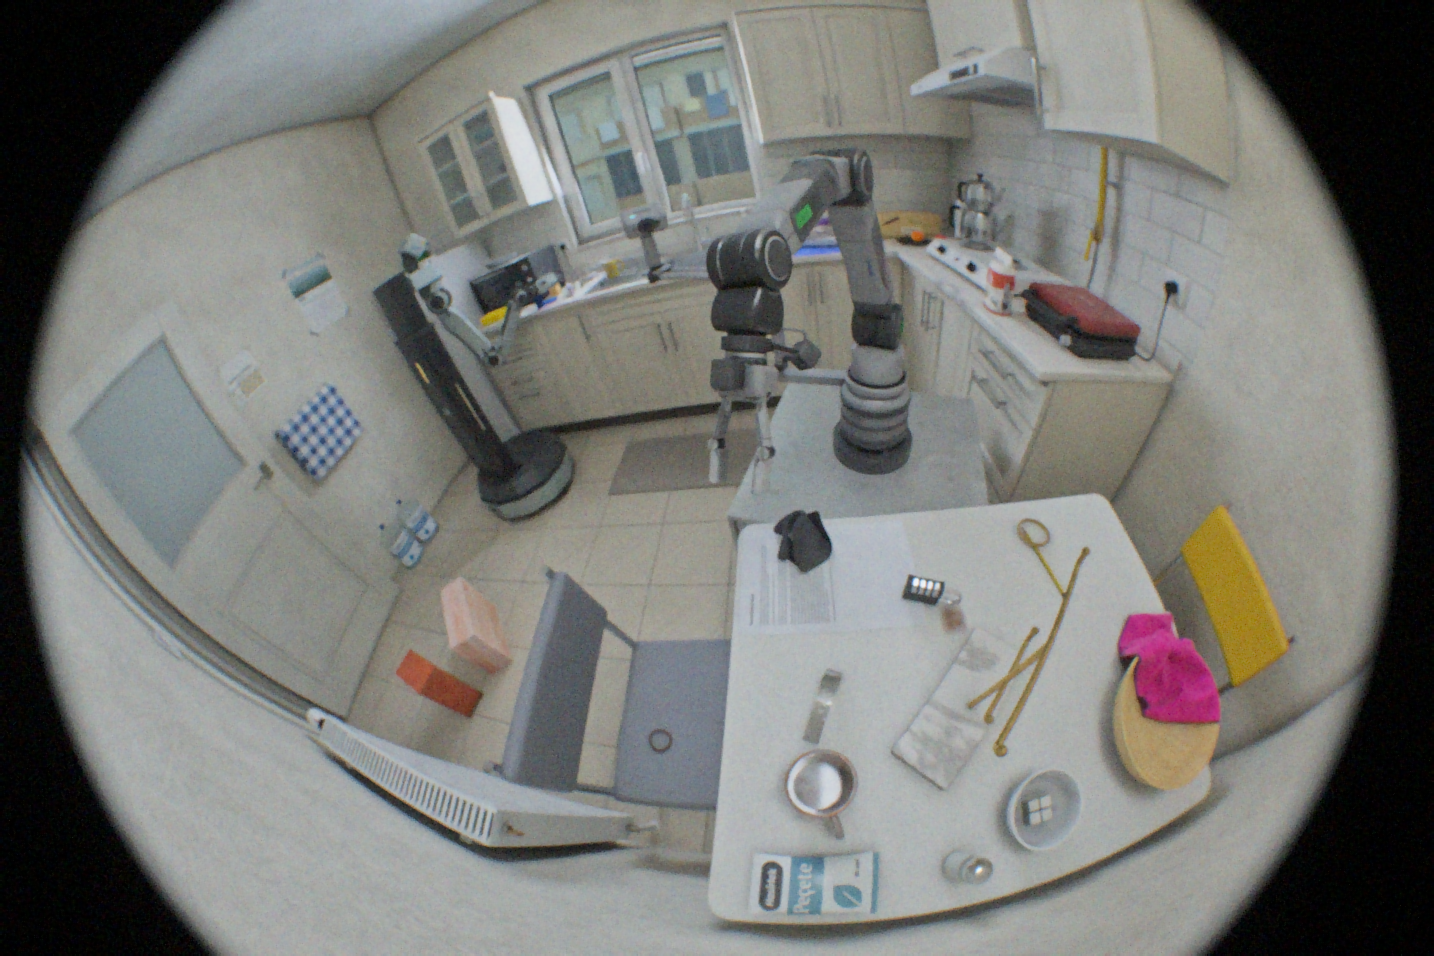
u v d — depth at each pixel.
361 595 1.545
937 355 1.378
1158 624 0.352
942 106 1.092
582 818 0.629
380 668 1.458
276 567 1.075
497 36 1.058
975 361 1.051
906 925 0.241
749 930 0.282
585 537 1.849
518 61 1.214
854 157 0.365
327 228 1.296
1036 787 0.295
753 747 0.457
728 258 0.297
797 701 0.491
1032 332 0.785
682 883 0.491
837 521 0.701
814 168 0.329
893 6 0.748
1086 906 0.113
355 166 1.326
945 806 0.333
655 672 0.824
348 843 0.199
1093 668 0.377
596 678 1.316
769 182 1.773
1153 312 0.583
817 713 0.472
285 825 0.142
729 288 0.320
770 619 0.593
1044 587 0.497
